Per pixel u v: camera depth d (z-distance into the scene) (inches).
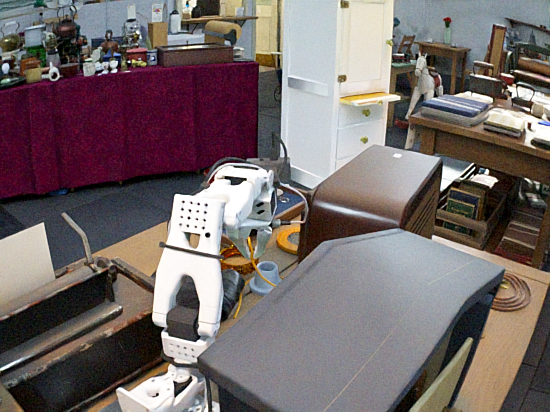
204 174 109.11
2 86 100.61
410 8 247.31
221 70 121.55
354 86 97.82
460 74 242.49
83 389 20.15
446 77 248.48
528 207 102.37
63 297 19.24
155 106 118.36
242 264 34.20
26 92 103.55
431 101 76.65
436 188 33.19
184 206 19.48
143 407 16.90
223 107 126.10
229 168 24.86
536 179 67.47
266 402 10.28
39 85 103.94
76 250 93.65
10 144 106.38
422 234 32.01
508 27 213.99
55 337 19.34
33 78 105.74
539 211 100.34
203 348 19.41
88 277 19.94
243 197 21.79
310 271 13.52
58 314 19.65
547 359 61.88
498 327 26.93
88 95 110.33
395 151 34.02
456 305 11.50
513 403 54.59
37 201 114.89
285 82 105.53
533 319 27.21
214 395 22.59
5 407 13.83
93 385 20.63
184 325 19.21
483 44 227.56
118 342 21.39
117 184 125.85
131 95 114.90
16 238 19.36
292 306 12.57
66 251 93.06
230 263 34.29
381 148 34.54
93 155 116.46
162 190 122.68
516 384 58.31
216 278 19.08
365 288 12.63
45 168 111.62
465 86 242.97
